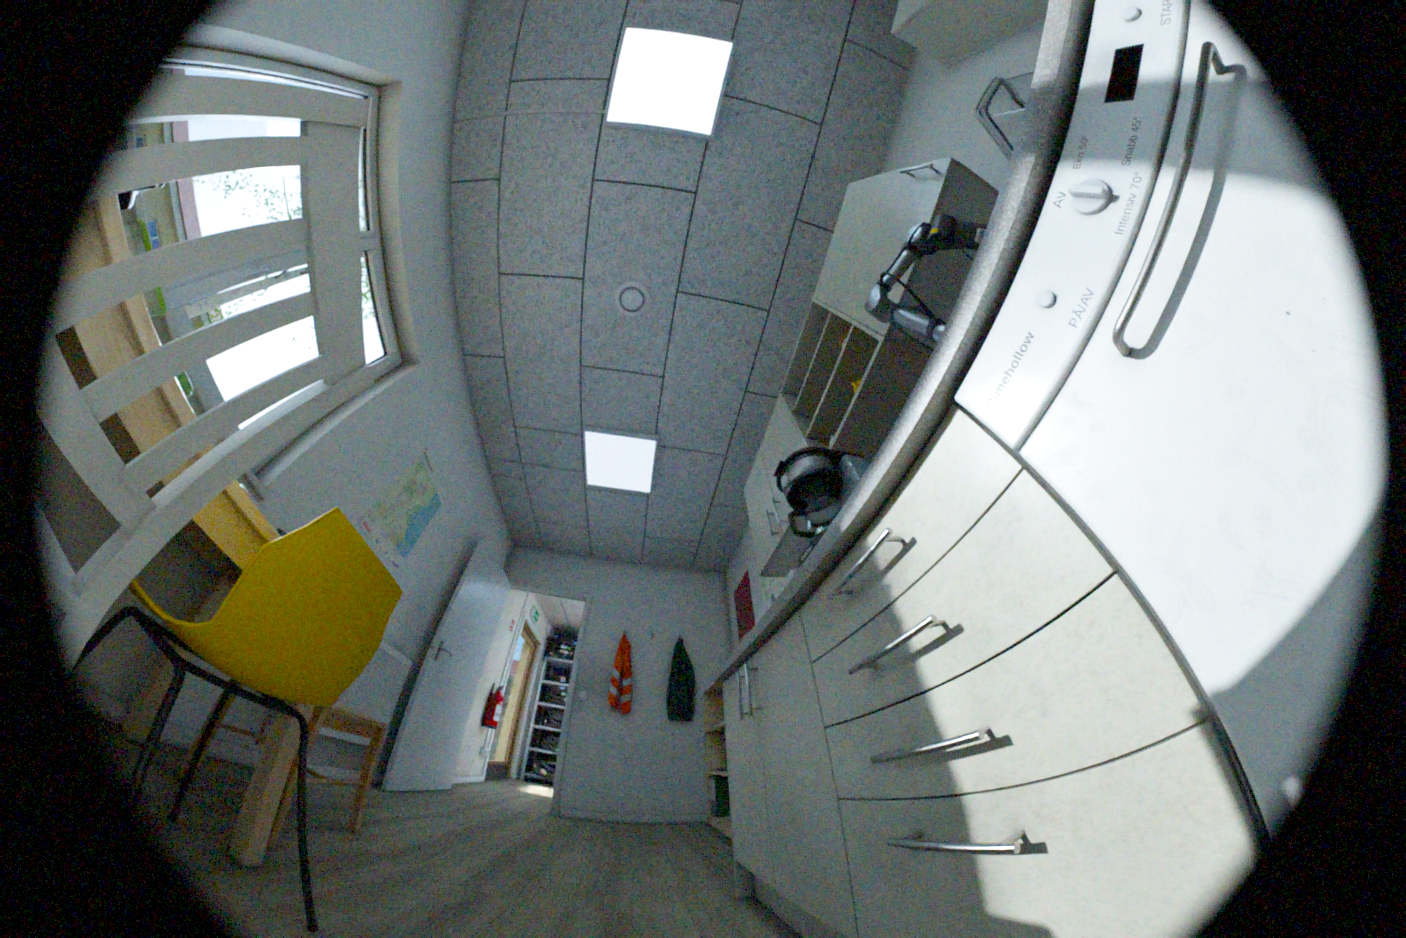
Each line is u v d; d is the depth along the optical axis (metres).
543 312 1.777
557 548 3.339
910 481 0.430
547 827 1.113
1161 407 0.106
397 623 1.335
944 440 0.371
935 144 0.838
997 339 0.274
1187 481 0.085
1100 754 0.090
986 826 0.144
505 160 1.153
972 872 0.121
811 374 1.438
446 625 1.690
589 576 3.229
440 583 1.845
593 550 3.365
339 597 0.347
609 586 3.196
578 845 0.921
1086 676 0.134
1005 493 0.269
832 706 0.485
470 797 1.285
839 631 0.532
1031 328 0.228
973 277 0.280
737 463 2.646
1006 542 0.258
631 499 2.867
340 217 0.173
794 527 0.743
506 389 2.095
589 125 1.109
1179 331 0.084
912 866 0.185
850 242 1.072
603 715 2.166
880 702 0.377
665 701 2.387
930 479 0.390
